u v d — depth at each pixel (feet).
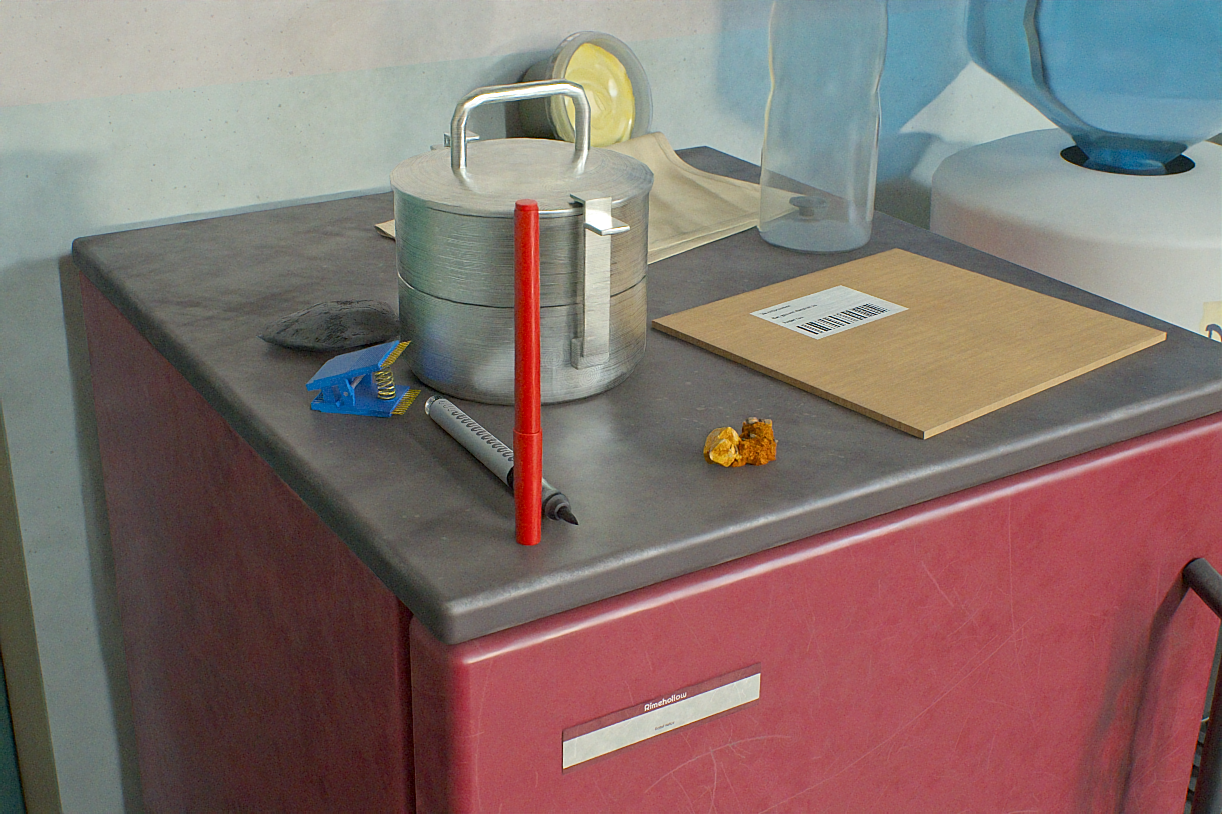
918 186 4.646
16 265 3.342
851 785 2.496
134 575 3.408
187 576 3.018
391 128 3.690
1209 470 2.719
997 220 3.792
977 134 4.700
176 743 3.385
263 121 3.519
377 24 3.582
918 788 2.593
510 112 3.842
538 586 2.009
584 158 2.520
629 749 2.202
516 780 2.111
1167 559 2.745
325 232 3.309
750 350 2.696
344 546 2.230
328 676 2.404
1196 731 2.998
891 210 4.622
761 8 4.128
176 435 2.881
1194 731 2.993
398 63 3.642
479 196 2.376
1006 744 2.682
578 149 2.568
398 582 2.047
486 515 2.161
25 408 3.459
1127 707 2.841
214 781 3.161
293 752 2.646
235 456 2.590
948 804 2.653
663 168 3.741
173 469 2.947
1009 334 2.783
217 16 3.384
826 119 4.374
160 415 2.950
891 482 2.294
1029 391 2.563
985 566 2.484
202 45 3.389
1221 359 2.726
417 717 2.124
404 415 2.461
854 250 3.250
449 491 2.225
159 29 3.329
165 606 3.220
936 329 2.801
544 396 2.488
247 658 2.772
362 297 2.949
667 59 4.029
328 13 3.513
